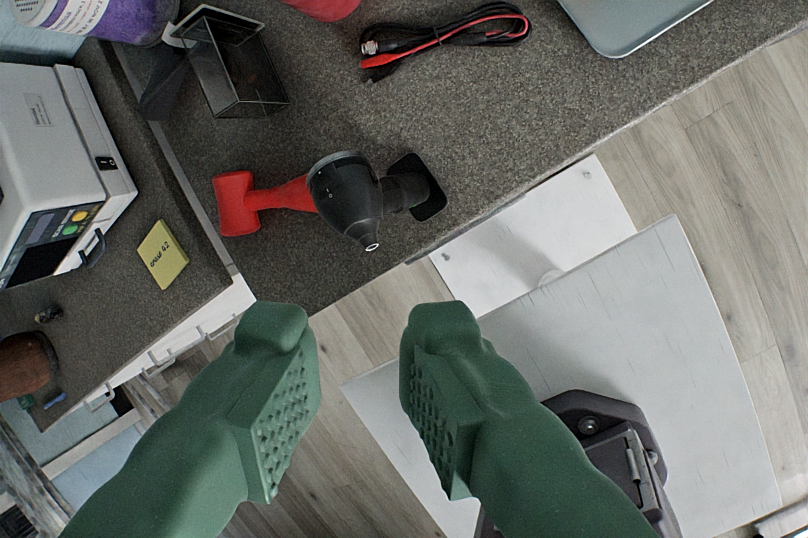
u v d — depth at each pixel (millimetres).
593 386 508
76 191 473
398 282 1480
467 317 100
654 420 495
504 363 96
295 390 94
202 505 61
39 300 735
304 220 504
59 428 1673
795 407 1177
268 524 1989
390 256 484
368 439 1667
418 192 405
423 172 445
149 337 643
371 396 598
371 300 1523
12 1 340
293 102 475
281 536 1986
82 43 563
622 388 498
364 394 601
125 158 579
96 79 568
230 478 70
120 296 645
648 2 351
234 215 476
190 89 510
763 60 1006
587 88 390
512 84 409
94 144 529
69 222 493
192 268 582
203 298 588
